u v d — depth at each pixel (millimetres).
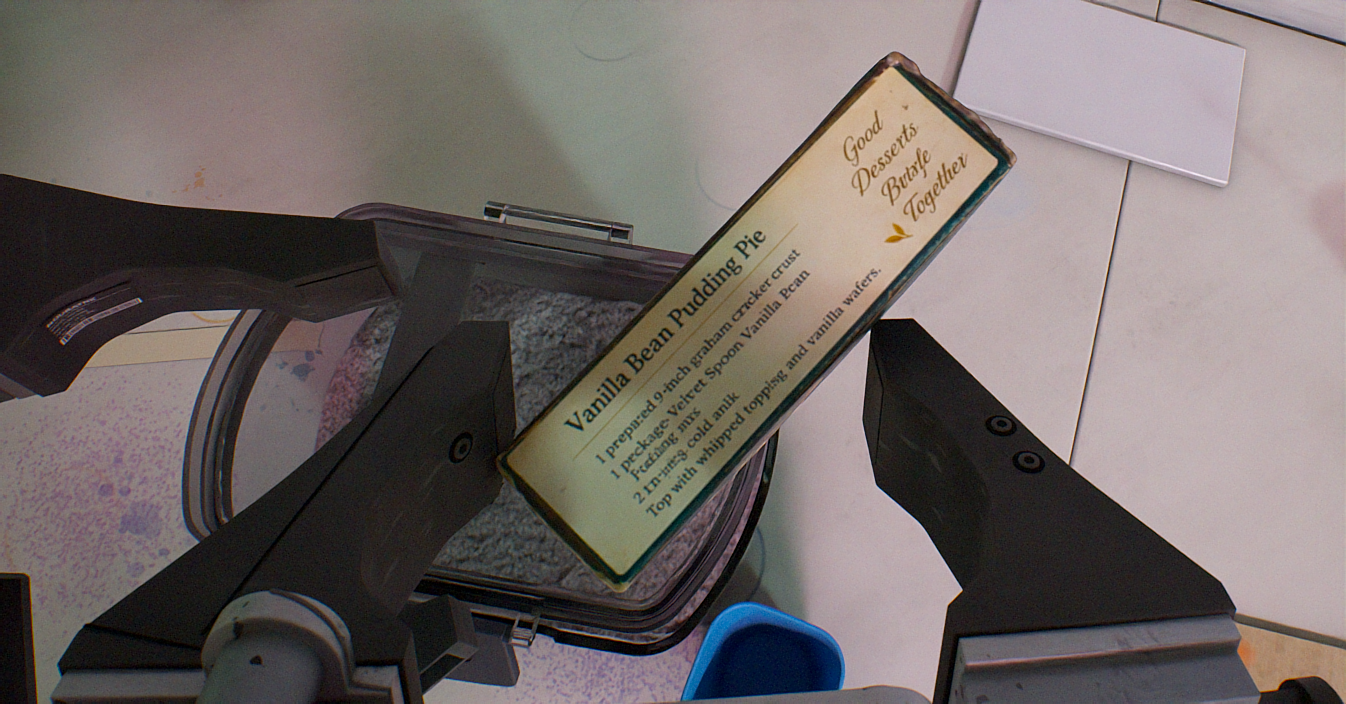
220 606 125
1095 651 133
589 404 181
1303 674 524
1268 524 565
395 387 170
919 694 113
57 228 200
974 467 165
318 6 671
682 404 182
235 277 208
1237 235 648
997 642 133
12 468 521
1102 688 130
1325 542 563
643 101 658
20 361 191
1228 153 666
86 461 527
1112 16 709
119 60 640
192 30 655
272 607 112
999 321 609
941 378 187
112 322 210
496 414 179
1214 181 657
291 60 650
